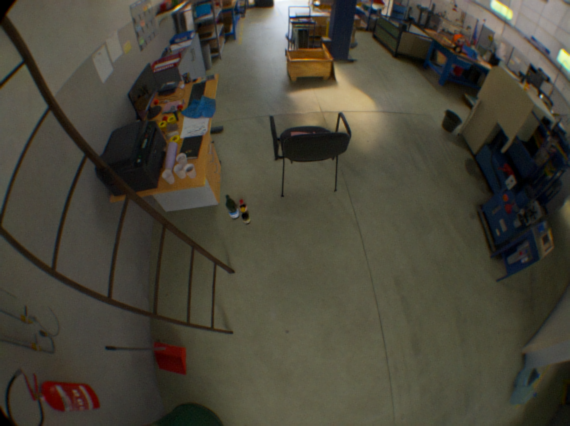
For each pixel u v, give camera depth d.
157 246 1.987
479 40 4.268
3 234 0.180
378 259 1.999
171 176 1.373
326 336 1.701
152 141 1.342
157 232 2.051
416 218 2.193
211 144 1.950
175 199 1.940
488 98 1.990
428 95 3.289
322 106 2.904
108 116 1.299
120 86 1.393
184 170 1.375
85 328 0.836
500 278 1.795
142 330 1.507
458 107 3.249
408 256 2.013
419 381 1.476
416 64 3.893
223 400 1.411
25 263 0.445
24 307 0.343
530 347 1.236
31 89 0.335
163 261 1.926
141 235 1.837
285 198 2.251
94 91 1.038
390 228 2.137
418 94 3.260
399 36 3.397
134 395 1.011
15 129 0.305
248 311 1.777
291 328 1.727
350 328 1.730
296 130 2.043
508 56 3.630
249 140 2.585
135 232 1.736
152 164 1.323
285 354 1.629
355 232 2.112
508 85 1.529
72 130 0.520
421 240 2.086
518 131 1.646
